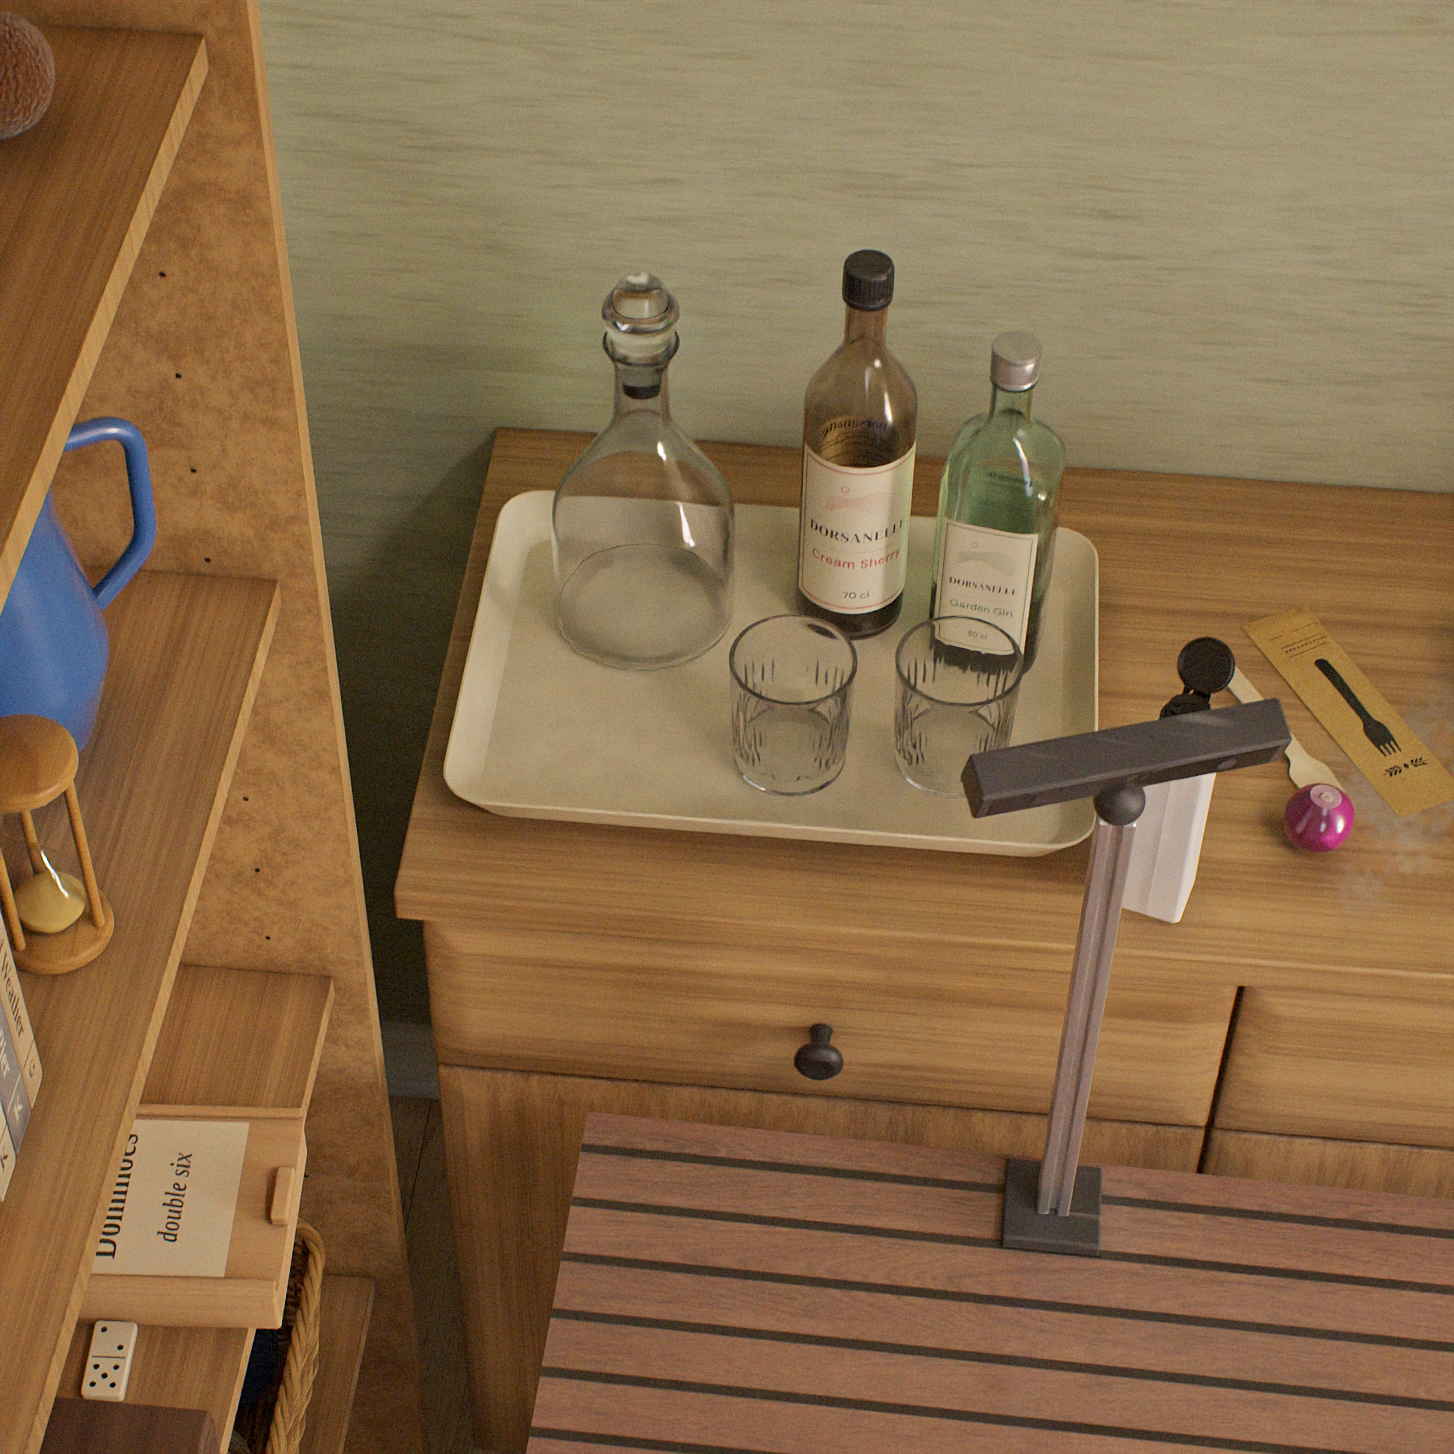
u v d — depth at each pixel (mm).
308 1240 1929
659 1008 1871
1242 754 1485
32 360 1161
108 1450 1500
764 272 1997
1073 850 1836
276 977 1819
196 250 1415
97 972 1383
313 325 2070
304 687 1632
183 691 1513
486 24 1875
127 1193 1660
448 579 2239
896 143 1910
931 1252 1765
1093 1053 1652
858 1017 1858
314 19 1884
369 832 2465
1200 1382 1704
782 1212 1784
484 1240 2087
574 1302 1738
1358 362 2004
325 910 1774
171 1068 1770
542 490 2024
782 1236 1772
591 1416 1684
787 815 1849
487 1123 1982
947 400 2064
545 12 1864
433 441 2138
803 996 1848
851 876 1820
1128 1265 1759
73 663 1425
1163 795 1720
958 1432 1679
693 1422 1682
